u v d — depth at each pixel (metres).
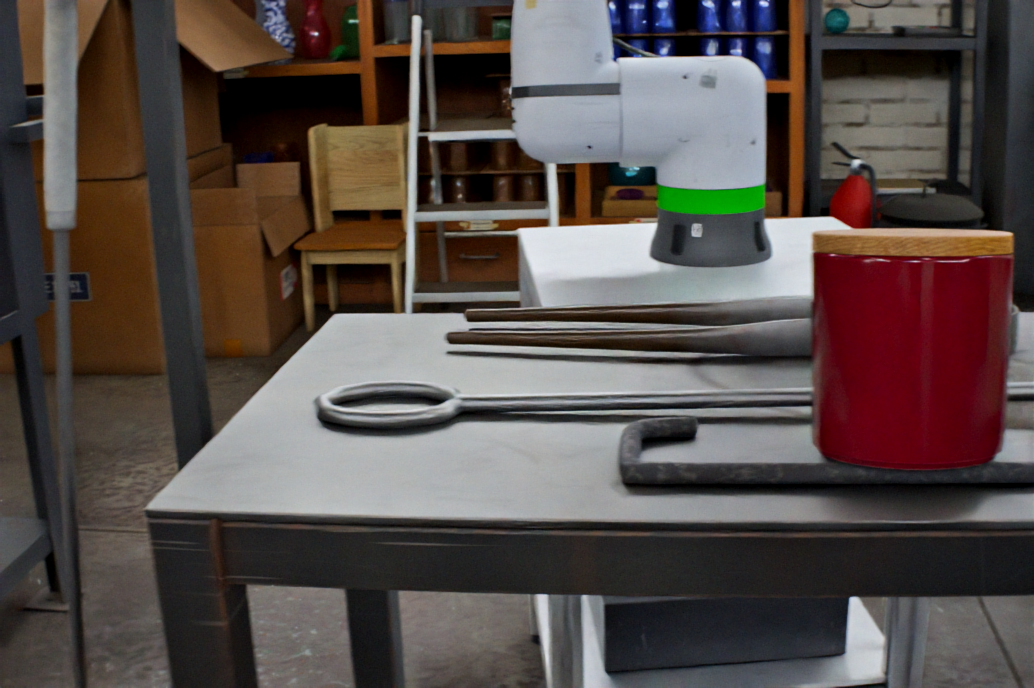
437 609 2.113
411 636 2.025
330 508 0.666
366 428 0.788
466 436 0.768
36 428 2.055
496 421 0.792
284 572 0.673
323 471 0.719
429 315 1.056
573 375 0.880
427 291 3.447
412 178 3.491
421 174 4.101
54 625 2.077
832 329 0.662
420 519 0.653
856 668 1.582
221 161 3.988
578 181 4.020
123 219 3.386
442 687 1.868
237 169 4.017
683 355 0.917
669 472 0.676
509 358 0.925
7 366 3.545
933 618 1.995
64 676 1.911
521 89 1.541
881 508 0.637
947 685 1.795
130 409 3.211
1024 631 1.931
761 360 0.897
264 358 3.628
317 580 0.671
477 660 1.943
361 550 0.663
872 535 0.626
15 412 3.214
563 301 1.406
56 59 0.786
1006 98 3.881
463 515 0.652
